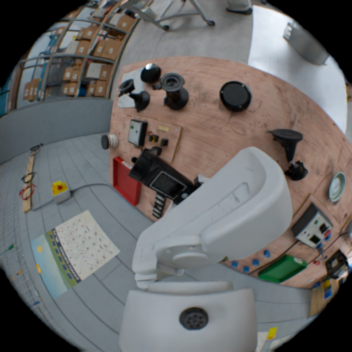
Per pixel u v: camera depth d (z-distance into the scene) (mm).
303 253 194
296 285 197
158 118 354
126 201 640
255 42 108
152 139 357
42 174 490
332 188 108
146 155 122
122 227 487
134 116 402
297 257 213
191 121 305
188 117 304
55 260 192
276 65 121
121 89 254
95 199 562
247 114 223
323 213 126
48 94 1052
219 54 615
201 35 549
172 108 309
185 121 313
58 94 1361
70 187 548
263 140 224
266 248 293
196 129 306
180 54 776
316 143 131
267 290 268
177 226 103
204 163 330
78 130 1248
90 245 343
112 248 378
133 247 421
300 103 125
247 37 349
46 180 476
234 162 95
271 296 226
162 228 124
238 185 75
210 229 57
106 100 1390
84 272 235
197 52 694
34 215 257
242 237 51
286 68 106
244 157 86
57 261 196
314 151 142
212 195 93
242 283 336
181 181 142
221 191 87
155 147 365
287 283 241
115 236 433
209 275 377
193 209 102
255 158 70
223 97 214
